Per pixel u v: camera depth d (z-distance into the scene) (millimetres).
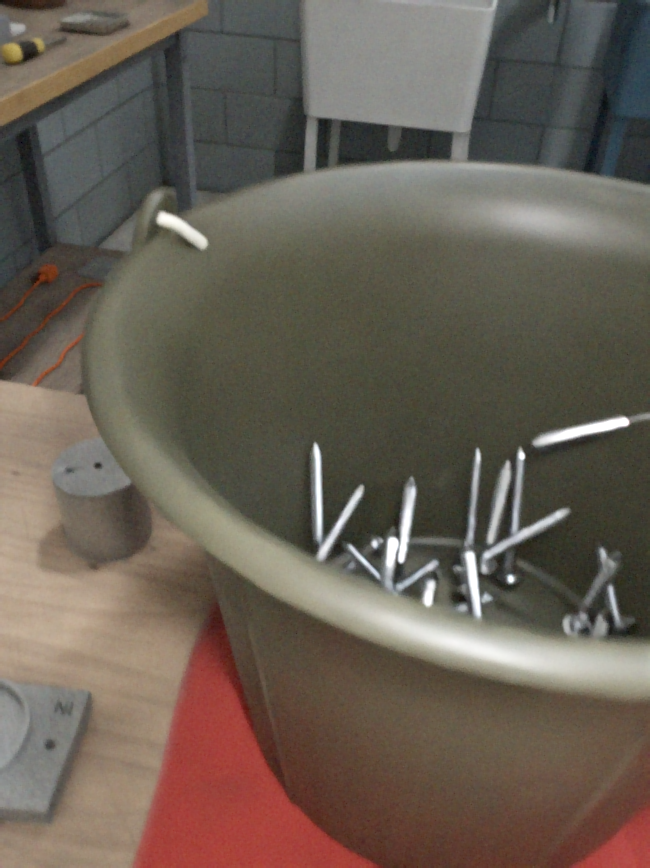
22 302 2055
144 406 243
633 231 393
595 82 2729
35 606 468
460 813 286
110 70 1607
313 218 387
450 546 516
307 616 235
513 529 474
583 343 426
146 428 227
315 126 2472
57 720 396
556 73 2739
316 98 2401
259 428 406
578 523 469
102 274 2201
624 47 2177
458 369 455
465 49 2219
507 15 2666
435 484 497
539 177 407
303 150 3104
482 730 236
